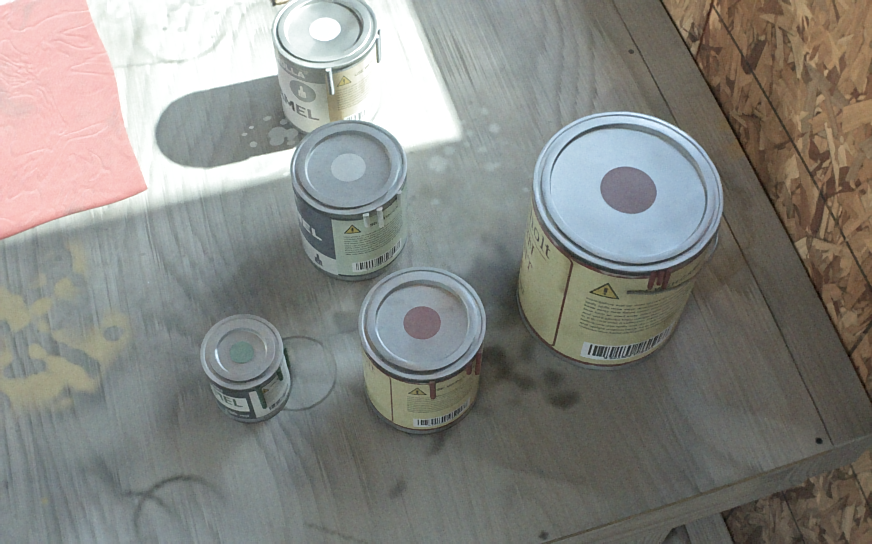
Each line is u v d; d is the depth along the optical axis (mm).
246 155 1231
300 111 1210
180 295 1143
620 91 1280
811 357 1113
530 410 1083
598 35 1322
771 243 1180
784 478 1099
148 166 1223
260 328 1035
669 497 1038
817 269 1147
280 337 1033
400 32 1321
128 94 1274
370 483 1045
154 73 1290
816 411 1082
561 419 1078
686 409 1083
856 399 1089
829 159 1066
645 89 1282
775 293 1150
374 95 1224
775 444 1065
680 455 1059
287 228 1184
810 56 1049
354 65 1149
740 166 1230
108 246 1172
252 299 1141
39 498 1031
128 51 1308
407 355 977
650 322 1028
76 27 1325
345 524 1025
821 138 1071
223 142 1240
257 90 1277
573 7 1345
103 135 1242
